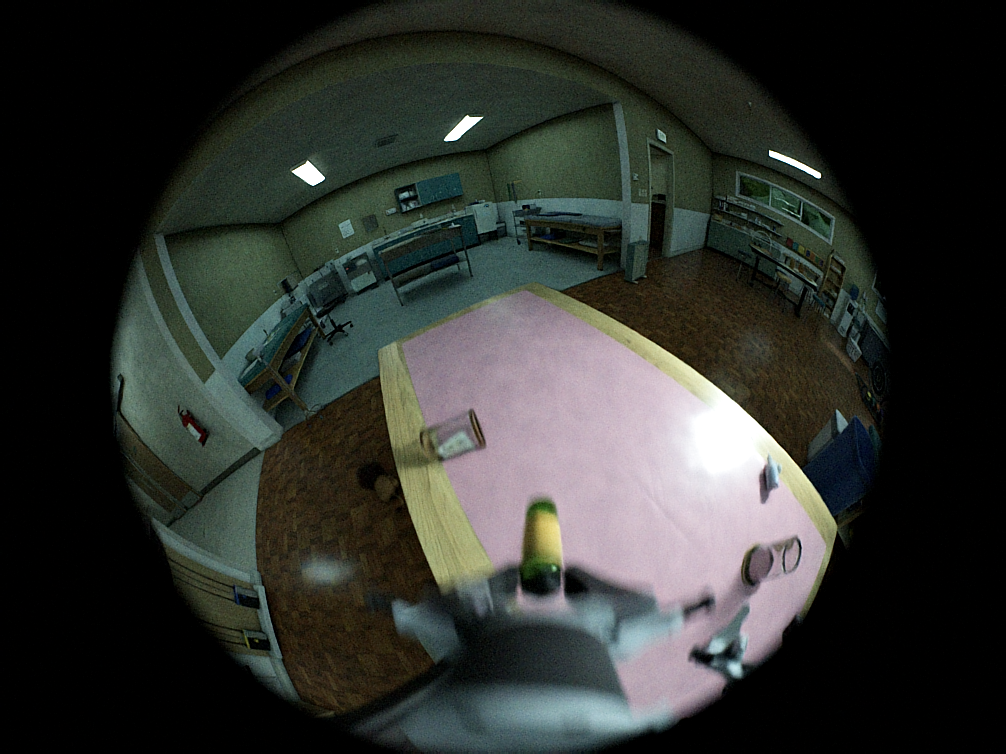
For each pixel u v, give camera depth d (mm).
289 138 603
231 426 1102
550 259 3463
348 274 3993
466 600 62
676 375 455
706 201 2916
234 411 1087
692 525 225
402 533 925
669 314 1870
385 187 3638
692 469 294
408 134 1956
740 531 168
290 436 1547
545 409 468
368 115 1013
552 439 415
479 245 5243
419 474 404
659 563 204
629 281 2450
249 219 1430
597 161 2234
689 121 1164
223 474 1112
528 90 1200
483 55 494
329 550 813
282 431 1611
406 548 863
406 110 1224
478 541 299
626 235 2468
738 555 139
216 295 1005
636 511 280
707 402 378
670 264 2906
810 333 1064
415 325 2516
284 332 1777
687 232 3113
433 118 1661
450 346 699
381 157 2508
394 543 882
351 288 4641
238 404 1102
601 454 370
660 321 1809
